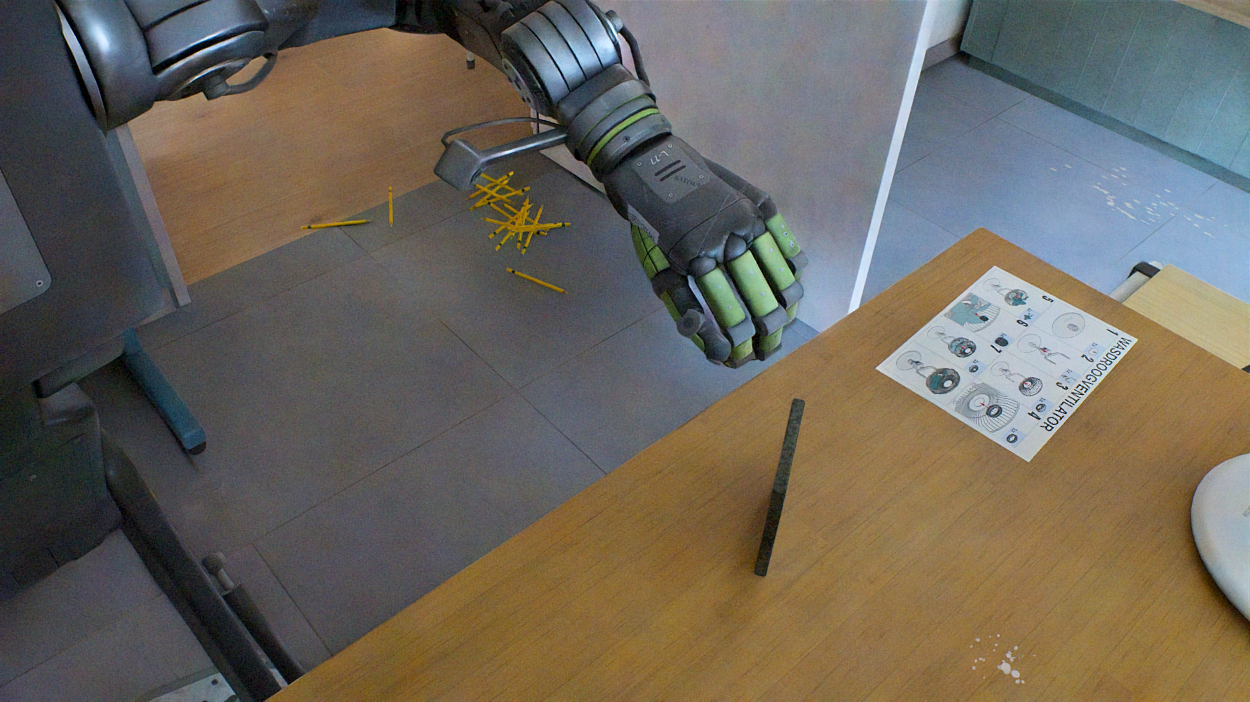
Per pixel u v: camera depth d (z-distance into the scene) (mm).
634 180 605
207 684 1317
